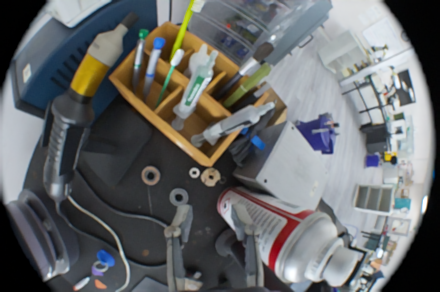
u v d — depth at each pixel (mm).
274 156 169
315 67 1636
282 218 96
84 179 165
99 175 171
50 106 57
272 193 164
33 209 79
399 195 2212
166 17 384
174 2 334
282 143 175
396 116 1672
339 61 1511
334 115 1597
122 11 82
